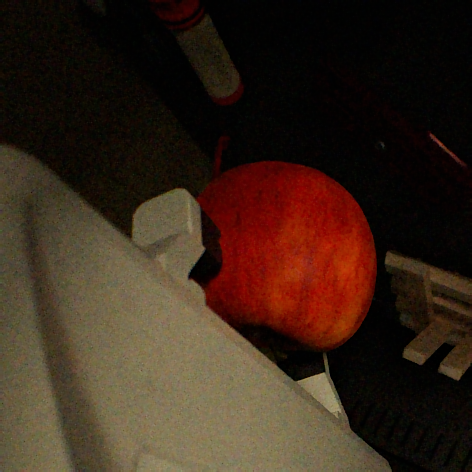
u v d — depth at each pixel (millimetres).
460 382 833
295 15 328
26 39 403
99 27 444
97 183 491
